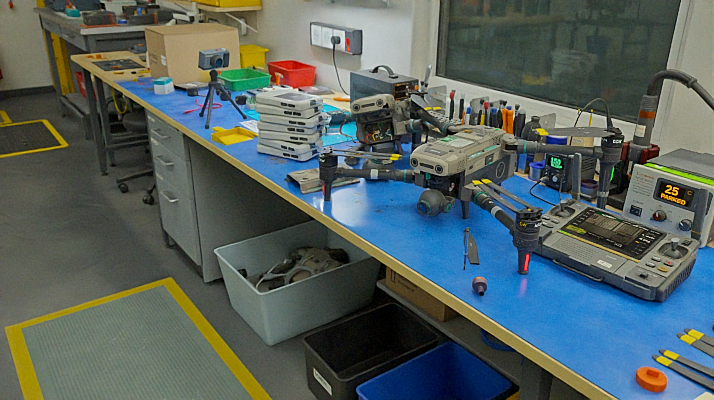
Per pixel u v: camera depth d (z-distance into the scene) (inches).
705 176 50.16
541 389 40.17
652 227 46.96
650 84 54.68
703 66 54.46
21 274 103.14
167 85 101.23
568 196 60.19
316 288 84.99
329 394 70.92
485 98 75.29
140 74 117.19
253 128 81.96
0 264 106.34
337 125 83.56
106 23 144.03
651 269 42.66
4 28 216.82
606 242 46.04
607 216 49.03
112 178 146.37
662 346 37.42
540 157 68.91
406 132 63.85
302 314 85.72
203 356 82.52
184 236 99.34
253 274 95.43
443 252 48.81
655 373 33.83
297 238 99.07
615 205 57.51
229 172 94.61
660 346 37.41
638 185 53.18
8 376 78.68
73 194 136.69
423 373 71.93
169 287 99.26
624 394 33.33
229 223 97.73
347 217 55.07
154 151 102.36
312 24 103.42
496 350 71.94
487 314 40.53
